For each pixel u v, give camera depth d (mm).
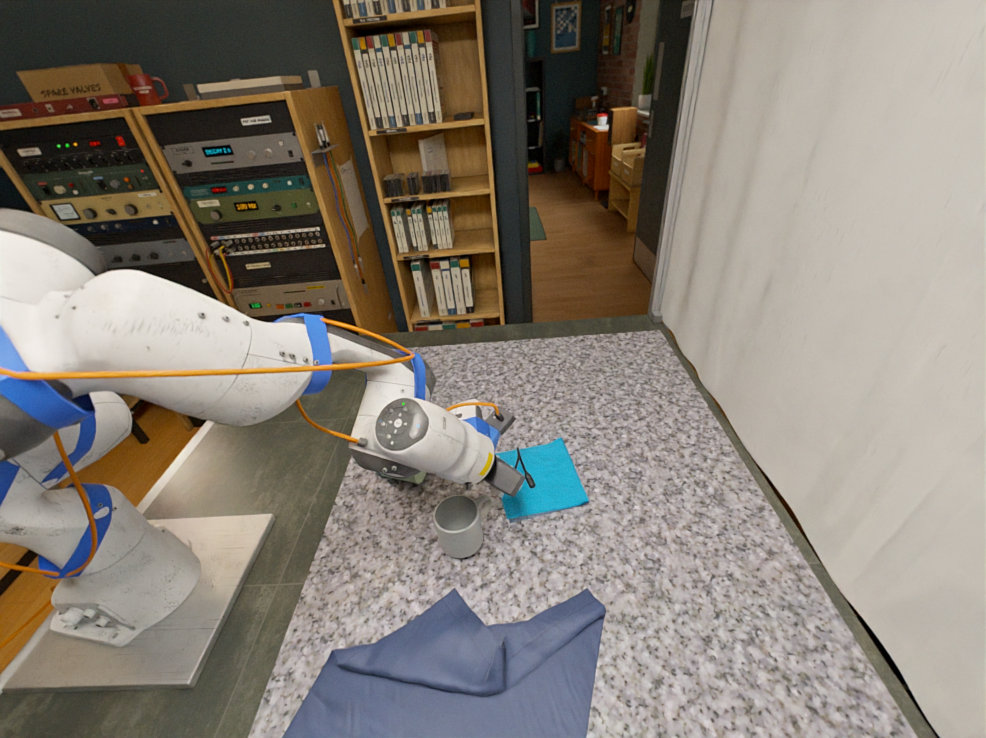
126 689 634
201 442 1082
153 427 2303
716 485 840
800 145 695
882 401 571
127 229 1635
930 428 502
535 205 5237
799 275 711
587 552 750
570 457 906
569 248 3942
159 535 711
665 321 1348
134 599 668
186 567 741
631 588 693
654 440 951
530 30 5929
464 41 1731
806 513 742
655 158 2905
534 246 4066
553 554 752
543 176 6530
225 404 392
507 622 667
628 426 994
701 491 832
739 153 871
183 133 1448
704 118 1010
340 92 1851
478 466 607
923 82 486
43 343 319
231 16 1697
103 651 669
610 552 746
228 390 386
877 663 583
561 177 6367
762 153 788
